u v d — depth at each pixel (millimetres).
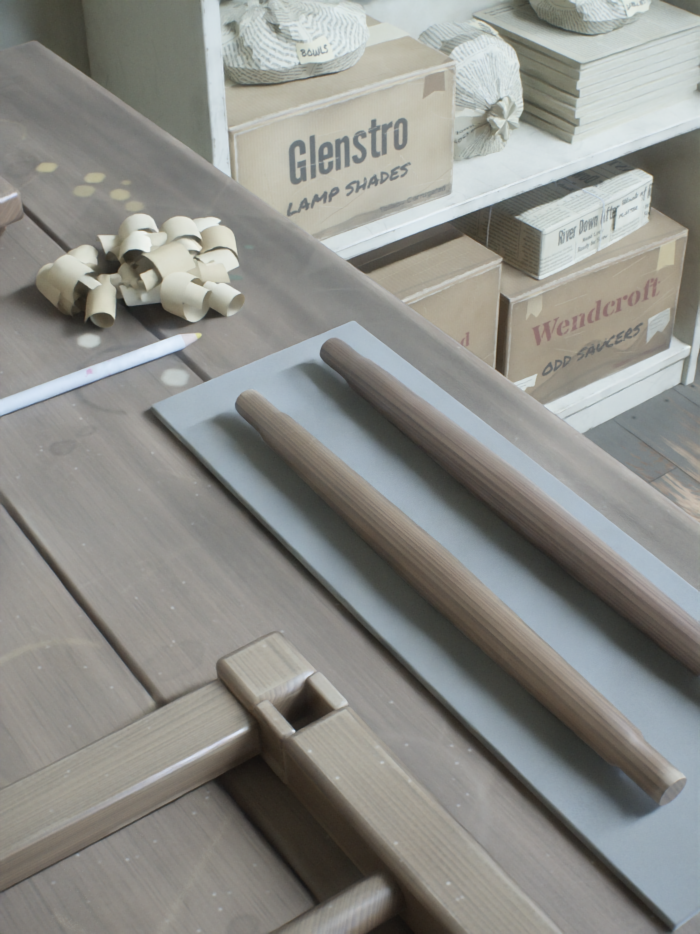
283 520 640
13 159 936
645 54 1731
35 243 847
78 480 673
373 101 1485
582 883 492
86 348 758
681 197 1988
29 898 491
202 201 880
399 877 464
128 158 929
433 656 574
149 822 517
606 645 576
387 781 492
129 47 1430
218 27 1286
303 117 1443
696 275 2029
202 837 512
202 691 534
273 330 767
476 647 577
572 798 516
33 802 494
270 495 653
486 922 446
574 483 664
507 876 460
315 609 603
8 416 713
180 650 586
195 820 518
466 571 583
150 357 742
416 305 1697
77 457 686
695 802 512
